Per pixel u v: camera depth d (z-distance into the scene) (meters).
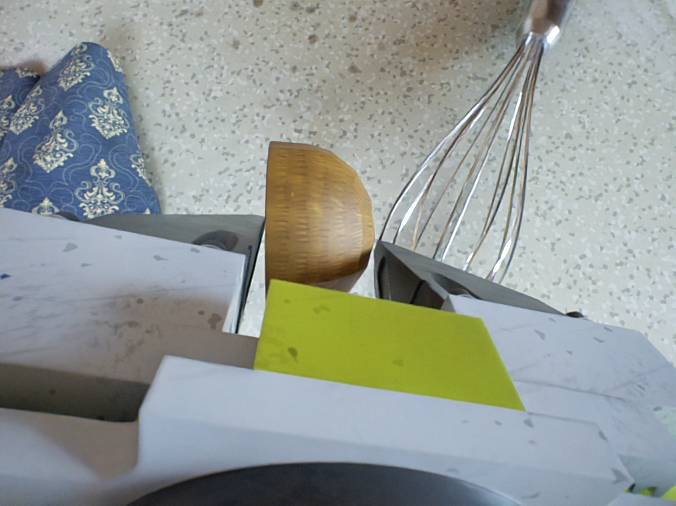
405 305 0.053
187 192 0.206
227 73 0.222
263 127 0.214
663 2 0.233
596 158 0.210
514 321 0.075
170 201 0.205
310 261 0.112
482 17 0.231
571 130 0.214
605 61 0.224
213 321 0.058
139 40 0.227
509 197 0.205
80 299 0.055
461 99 0.218
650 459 0.054
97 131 0.187
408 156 0.210
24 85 0.208
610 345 0.076
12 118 0.190
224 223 0.108
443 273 0.106
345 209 0.114
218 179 0.207
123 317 0.053
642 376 0.070
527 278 0.195
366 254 0.126
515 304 0.088
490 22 0.230
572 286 0.194
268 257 0.109
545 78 0.221
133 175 0.191
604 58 0.224
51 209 0.181
